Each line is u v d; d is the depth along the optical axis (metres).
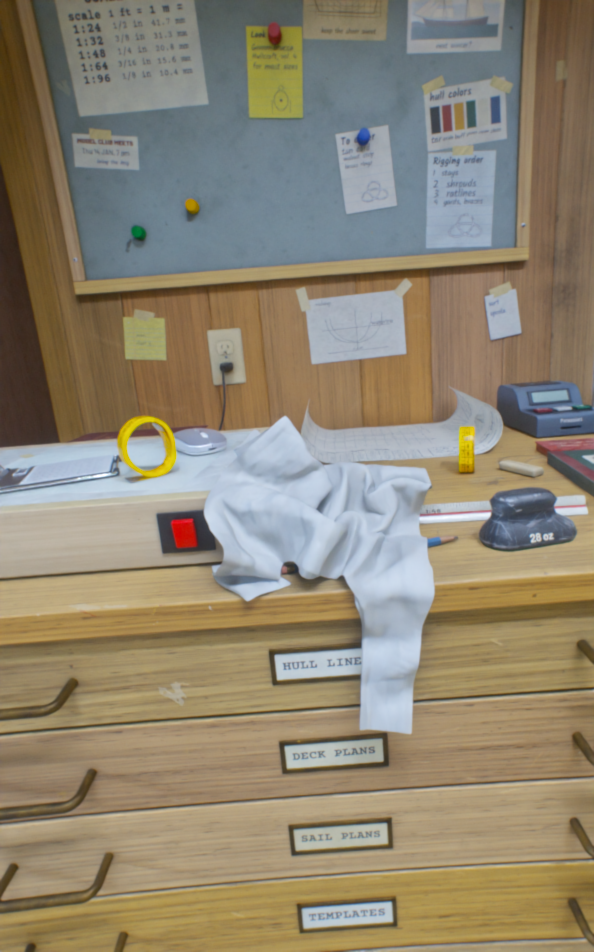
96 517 0.457
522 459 0.747
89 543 0.463
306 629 0.432
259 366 1.059
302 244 0.991
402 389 1.076
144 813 0.477
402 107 0.937
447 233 0.990
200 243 0.987
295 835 0.486
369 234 0.989
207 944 0.516
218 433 0.645
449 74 0.926
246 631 0.432
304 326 1.041
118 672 0.439
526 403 0.921
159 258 0.992
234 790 0.472
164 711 0.450
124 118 0.933
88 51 0.907
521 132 0.943
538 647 0.441
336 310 1.033
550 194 0.989
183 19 0.898
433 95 0.932
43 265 1.003
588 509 0.539
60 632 0.415
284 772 0.466
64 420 1.079
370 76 0.924
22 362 0.958
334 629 0.433
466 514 0.534
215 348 1.043
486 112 0.941
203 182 0.961
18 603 0.430
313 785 0.473
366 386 1.074
